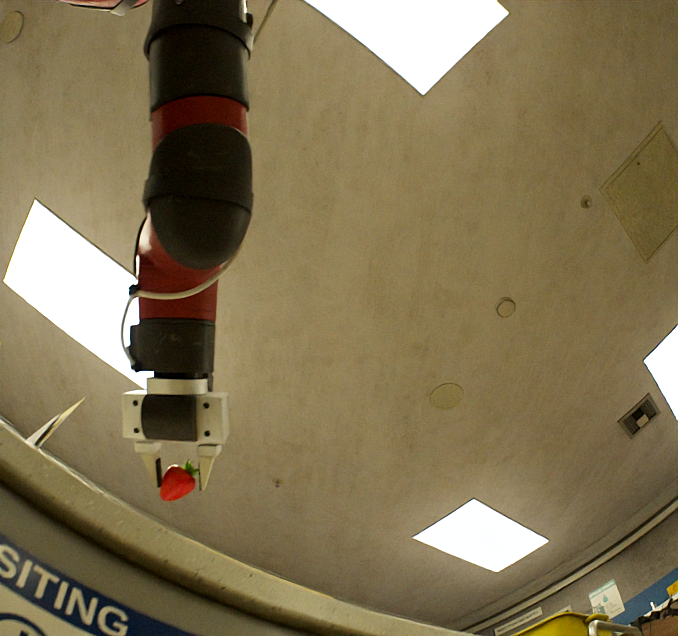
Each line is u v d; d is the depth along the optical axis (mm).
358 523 3170
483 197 2016
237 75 330
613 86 1695
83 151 1859
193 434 411
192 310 430
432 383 2532
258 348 2408
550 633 745
